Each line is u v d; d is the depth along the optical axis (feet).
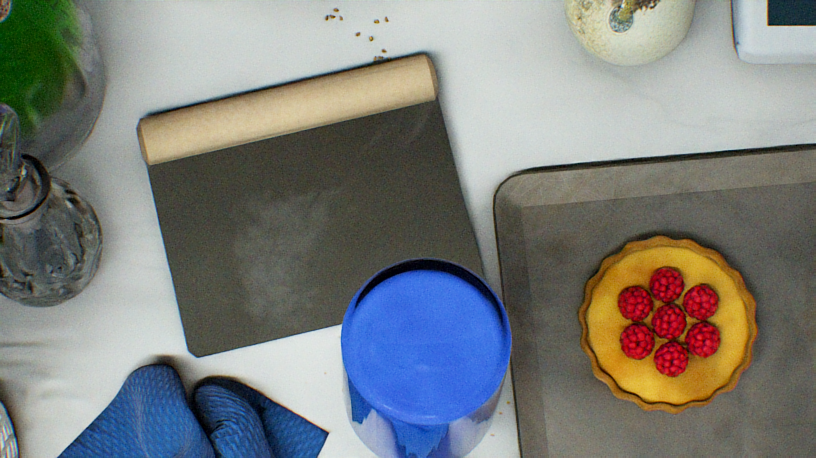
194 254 3.528
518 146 3.615
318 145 3.578
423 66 3.584
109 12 3.677
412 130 3.590
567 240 3.556
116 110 3.623
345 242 3.542
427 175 3.573
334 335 3.510
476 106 3.635
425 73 3.580
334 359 3.498
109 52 3.655
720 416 3.469
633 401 3.440
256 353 3.499
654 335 3.467
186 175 3.558
